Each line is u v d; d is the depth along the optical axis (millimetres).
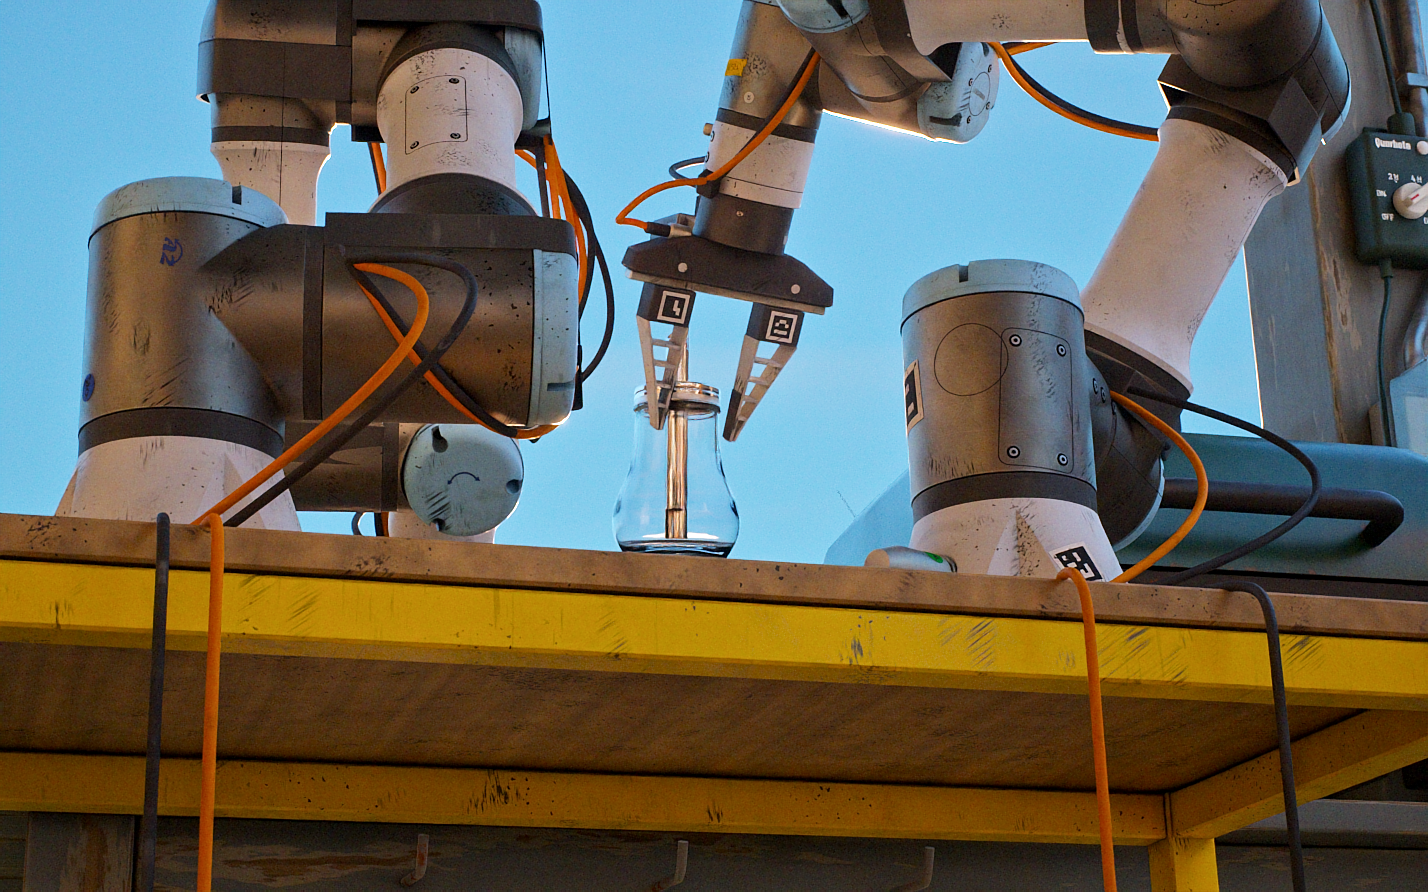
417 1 1298
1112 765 1288
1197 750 1258
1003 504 1167
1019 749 1246
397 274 1052
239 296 1086
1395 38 2340
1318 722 1203
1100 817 948
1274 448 1621
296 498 1307
